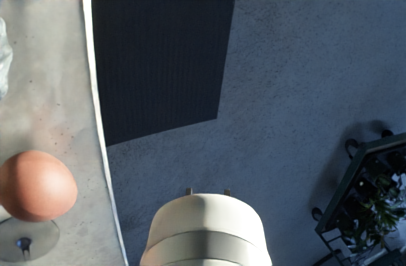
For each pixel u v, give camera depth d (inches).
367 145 84.34
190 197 8.97
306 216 119.68
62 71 8.91
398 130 102.80
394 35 65.74
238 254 6.89
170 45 46.46
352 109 81.85
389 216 90.02
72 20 7.82
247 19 48.70
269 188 93.00
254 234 8.47
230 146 71.98
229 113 64.17
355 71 70.51
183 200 8.91
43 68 8.48
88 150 11.83
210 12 44.77
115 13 38.18
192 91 55.60
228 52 52.59
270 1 47.44
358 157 86.63
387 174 90.78
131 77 47.73
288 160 86.66
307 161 91.40
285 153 83.59
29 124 9.65
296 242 134.74
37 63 8.25
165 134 60.70
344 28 58.54
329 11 53.66
